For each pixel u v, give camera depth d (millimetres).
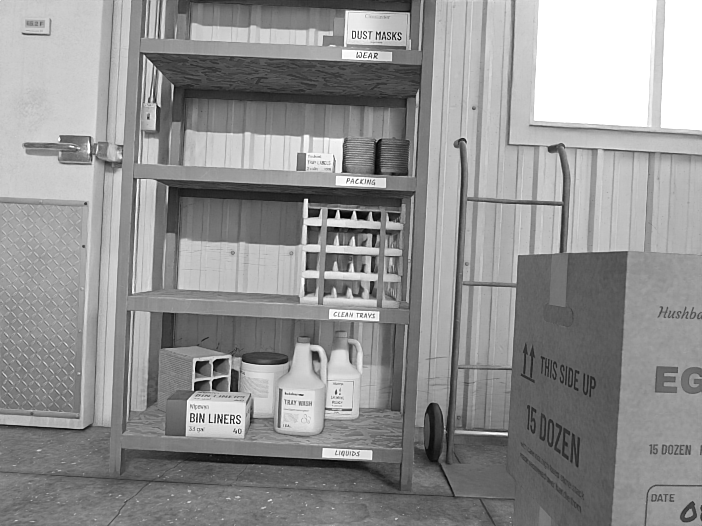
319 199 2083
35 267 2003
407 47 1673
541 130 2107
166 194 2131
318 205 2134
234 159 2133
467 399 2123
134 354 2140
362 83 1925
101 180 2068
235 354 2121
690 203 2130
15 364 2006
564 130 2107
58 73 1999
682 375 581
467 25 2124
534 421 786
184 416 1654
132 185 1636
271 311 1641
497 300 2137
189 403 1654
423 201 1635
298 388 1711
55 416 2006
